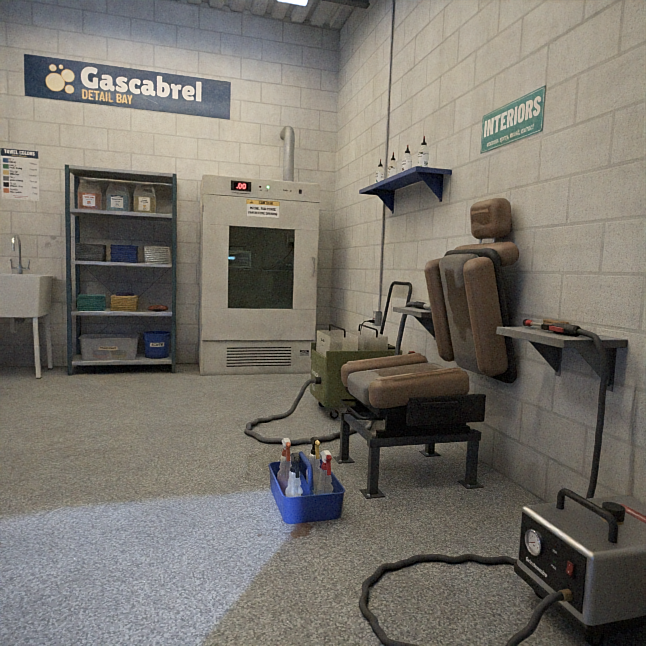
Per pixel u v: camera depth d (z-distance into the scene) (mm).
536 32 2359
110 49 4714
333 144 5388
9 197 4607
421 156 3139
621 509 1485
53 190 4703
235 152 5119
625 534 1425
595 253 2015
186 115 4955
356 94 4779
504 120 2582
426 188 3405
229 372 4729
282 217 4693
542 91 2311
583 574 1334
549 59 2275
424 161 3138
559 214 2208
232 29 4992
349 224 4952
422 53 3475
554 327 1952
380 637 1376
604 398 1776
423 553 1827
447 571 1722
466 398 2329
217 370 4696
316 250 4815
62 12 4578
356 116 4775
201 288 4600
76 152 4724
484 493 2351
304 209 4743
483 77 2771
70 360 4469
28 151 4612
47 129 4639
